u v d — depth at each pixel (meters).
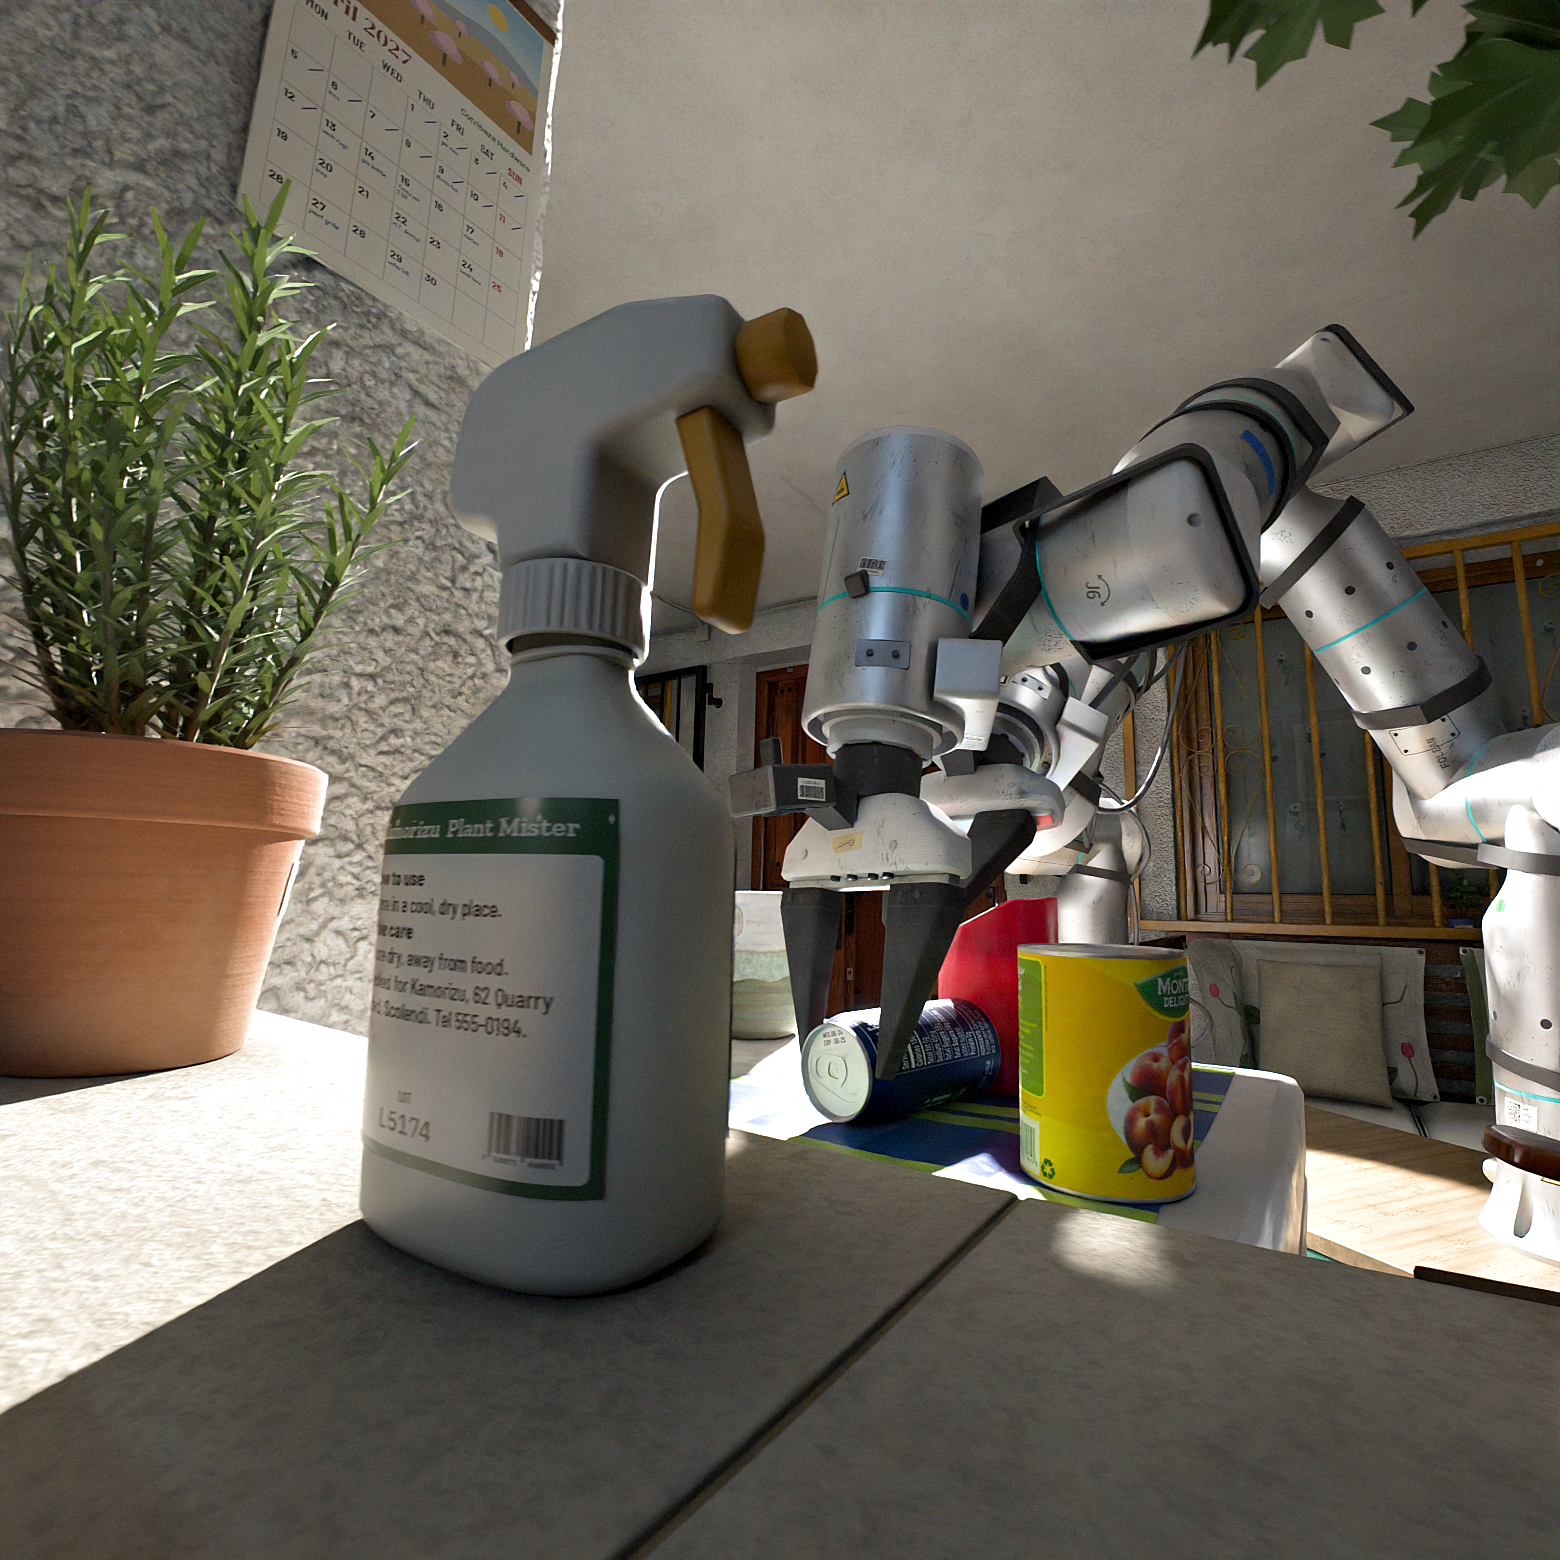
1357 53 1.205
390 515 0.605
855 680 0.440
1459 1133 1.736
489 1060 0.139
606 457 0.173
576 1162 0.133
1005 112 1.339
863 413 2.236
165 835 0.275
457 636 0.648
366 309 0.597
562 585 0.166
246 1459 0.093
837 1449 0.099
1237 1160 0.378
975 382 2.085
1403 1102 2.141
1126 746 2.768
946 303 1.802
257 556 0.296
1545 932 0.604
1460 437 2.242
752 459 2.490
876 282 1.744
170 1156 0.195
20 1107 0.229
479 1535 0.083
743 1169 0.201
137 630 0.285
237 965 0.303
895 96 1.317
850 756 0.454
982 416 2.236
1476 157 0.138
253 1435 0.097
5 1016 0.260
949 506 0.469
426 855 0.154
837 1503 0.090
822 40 1.226
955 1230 0.167
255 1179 0.183
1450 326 1.800
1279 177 1.438
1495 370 1.944
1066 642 0.493
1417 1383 0.112
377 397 0.602
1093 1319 0.131
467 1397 0.107
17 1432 0.094
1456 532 2.347
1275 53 0.116
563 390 0.176
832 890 0.478
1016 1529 0.086
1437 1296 0.138
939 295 1.777
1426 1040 2.065
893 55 1.248
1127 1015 0.331
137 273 0.315
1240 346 1.907
